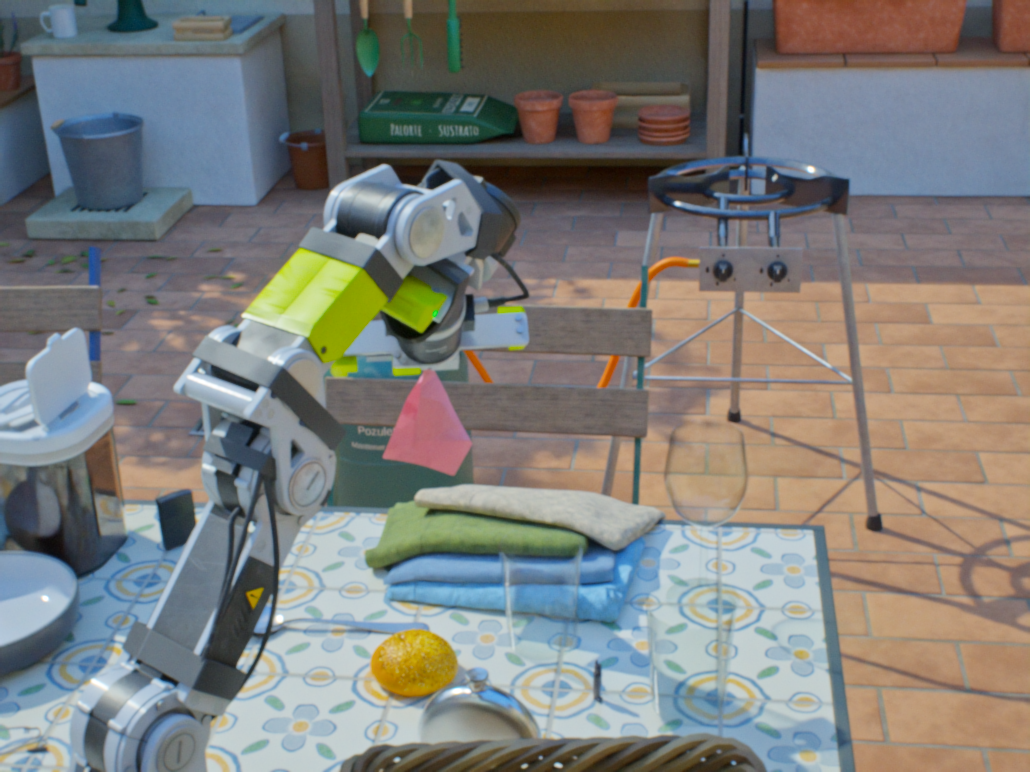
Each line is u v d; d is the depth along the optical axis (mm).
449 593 1345
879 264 4209
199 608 994
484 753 994
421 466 2724
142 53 4731
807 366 3589
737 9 4919
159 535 1486
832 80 4643
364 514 1510
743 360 3630
